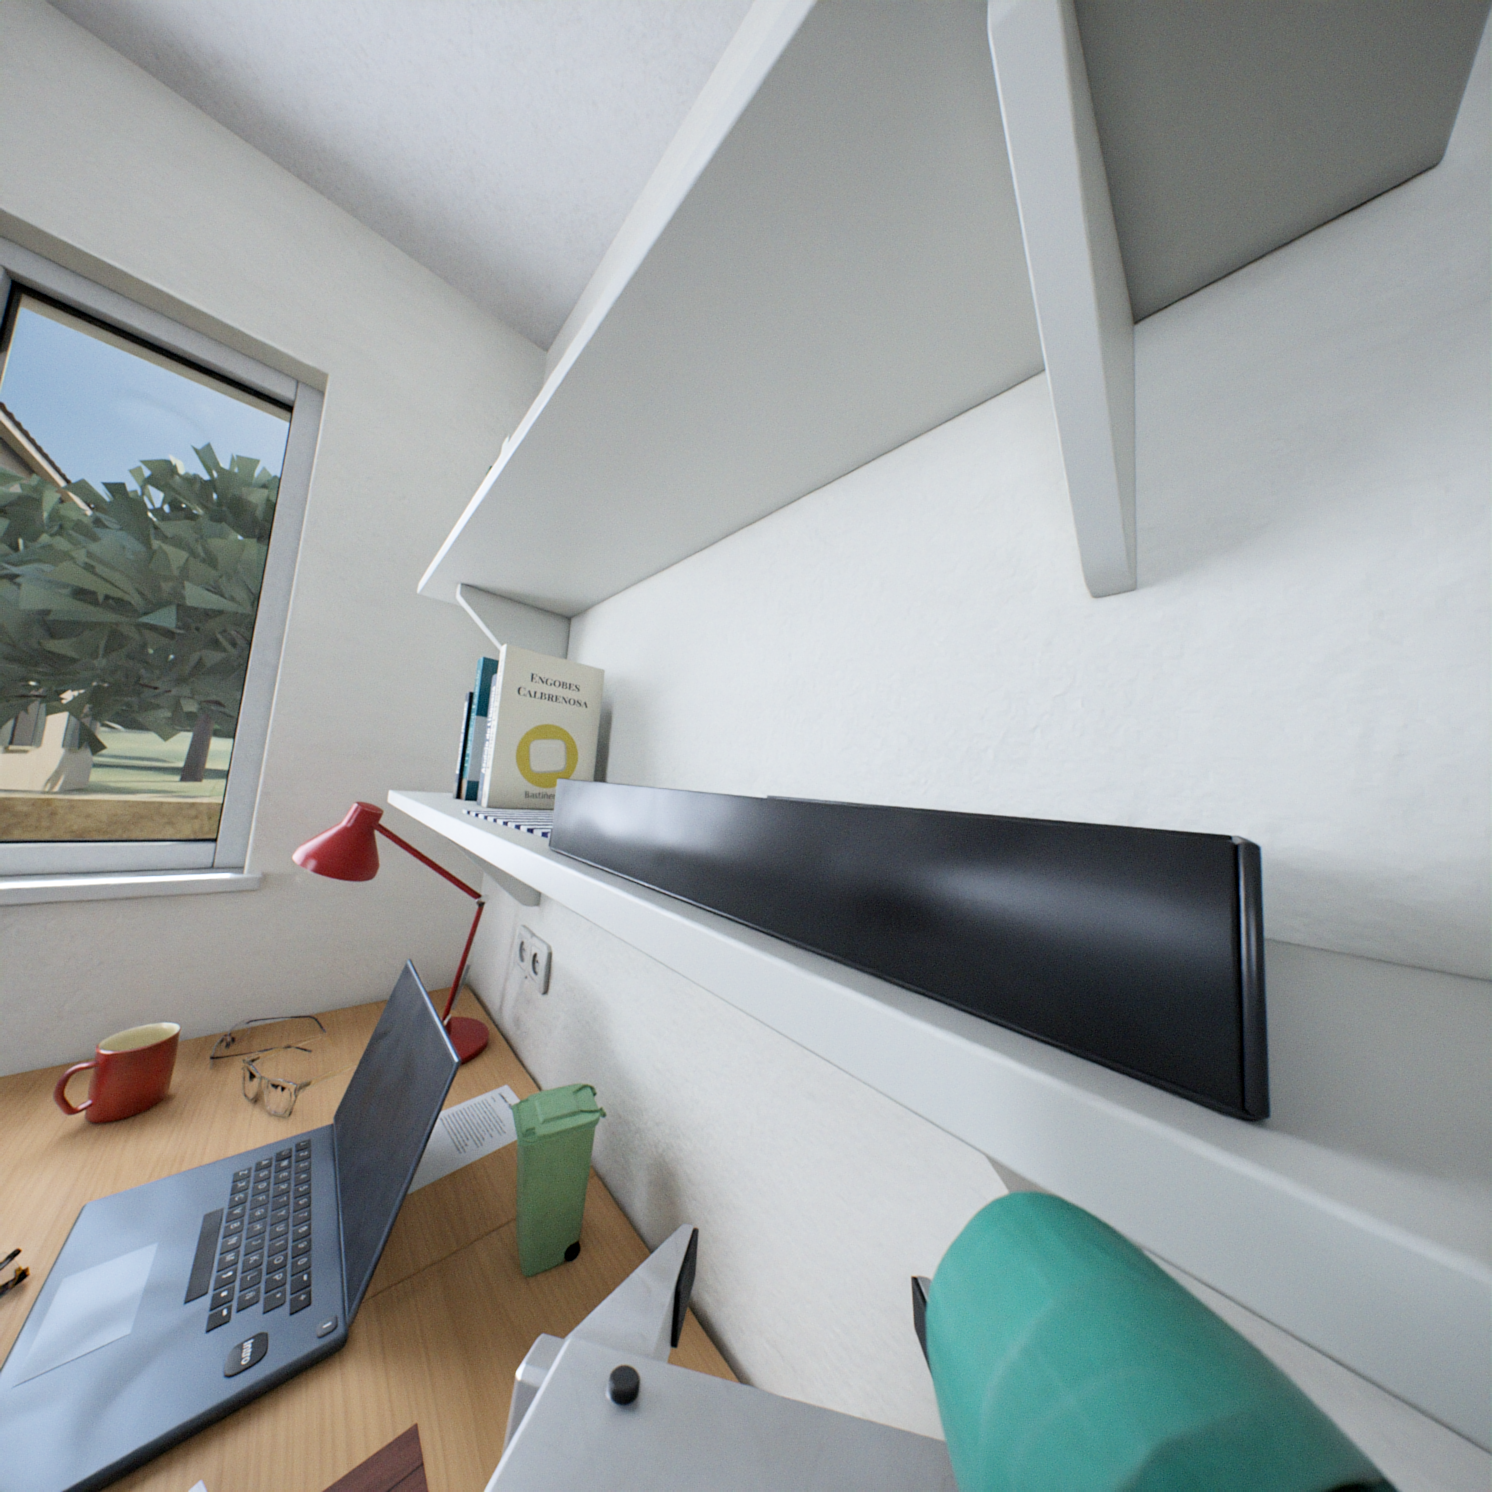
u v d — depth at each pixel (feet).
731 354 1.137
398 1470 1.139
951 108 0.708
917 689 1.259
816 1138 1.322
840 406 1.262
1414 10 0.593
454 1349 1.387
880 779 1.308
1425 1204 0.220
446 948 3.699
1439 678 0.673
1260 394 0.842
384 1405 1.254
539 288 3.776
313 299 3.228
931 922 0.412
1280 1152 0.248
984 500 1.186
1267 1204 0.231
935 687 1.222
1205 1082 0.282
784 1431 0.271
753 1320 1.405
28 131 2.462
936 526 1.274
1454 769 0.655
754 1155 1.476
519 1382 0.329
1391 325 0.742
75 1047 2.508
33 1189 1.768
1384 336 0.746
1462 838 0.645
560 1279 1.604
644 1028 1.984
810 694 1.531
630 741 2.359
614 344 1.136
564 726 2.321
